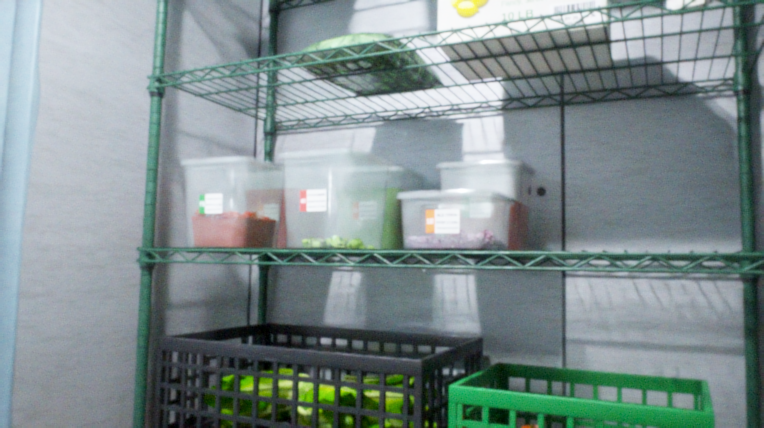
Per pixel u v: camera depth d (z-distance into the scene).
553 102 1.404
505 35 0.980
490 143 1.459
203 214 1.310
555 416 1.337
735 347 1.203
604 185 1.339
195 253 1.522
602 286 1.321
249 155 1.731
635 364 1.278
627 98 1.319
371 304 1.552
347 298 1.583
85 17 1.236
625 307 1.297
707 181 1.252
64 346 1.178
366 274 1.566
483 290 1.433
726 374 1.205
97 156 1.259
